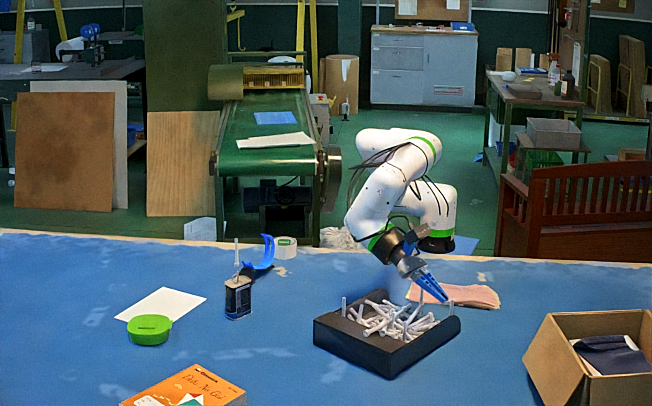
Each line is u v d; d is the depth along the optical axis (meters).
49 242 2.709
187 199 5.170
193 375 1.760
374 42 8.062
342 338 1.904
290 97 4.744
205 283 2.369
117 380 1.830
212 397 1.676
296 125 4.008
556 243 3.523
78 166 5.280
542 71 5.711
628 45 7.597
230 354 1.952
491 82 5.960
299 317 2.143
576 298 2.199
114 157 5.283
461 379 1.806
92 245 2.679
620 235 3.533
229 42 8.915
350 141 7.037
